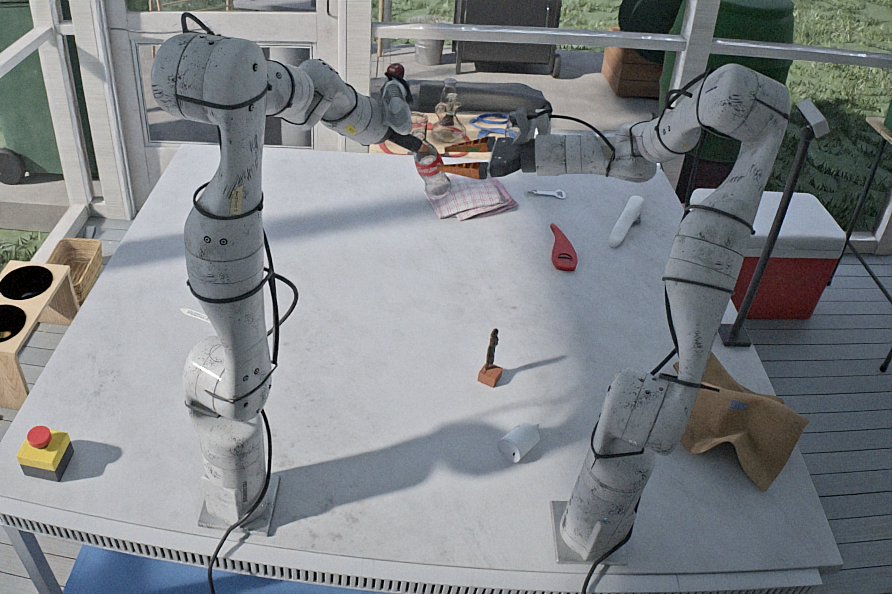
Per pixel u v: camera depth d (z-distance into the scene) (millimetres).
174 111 717
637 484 836
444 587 935
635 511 923
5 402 2139
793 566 856
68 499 1076
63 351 1382
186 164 2037
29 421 1222
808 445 1804
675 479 1035
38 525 1056
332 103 1059
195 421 937
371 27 2496
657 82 3914
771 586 839
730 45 2283
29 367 2318
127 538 1017
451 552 970
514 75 4349
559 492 1043
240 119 696
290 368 1325
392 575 947
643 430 784
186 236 790
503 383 1259
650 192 1797
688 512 977
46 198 3282
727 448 1072
